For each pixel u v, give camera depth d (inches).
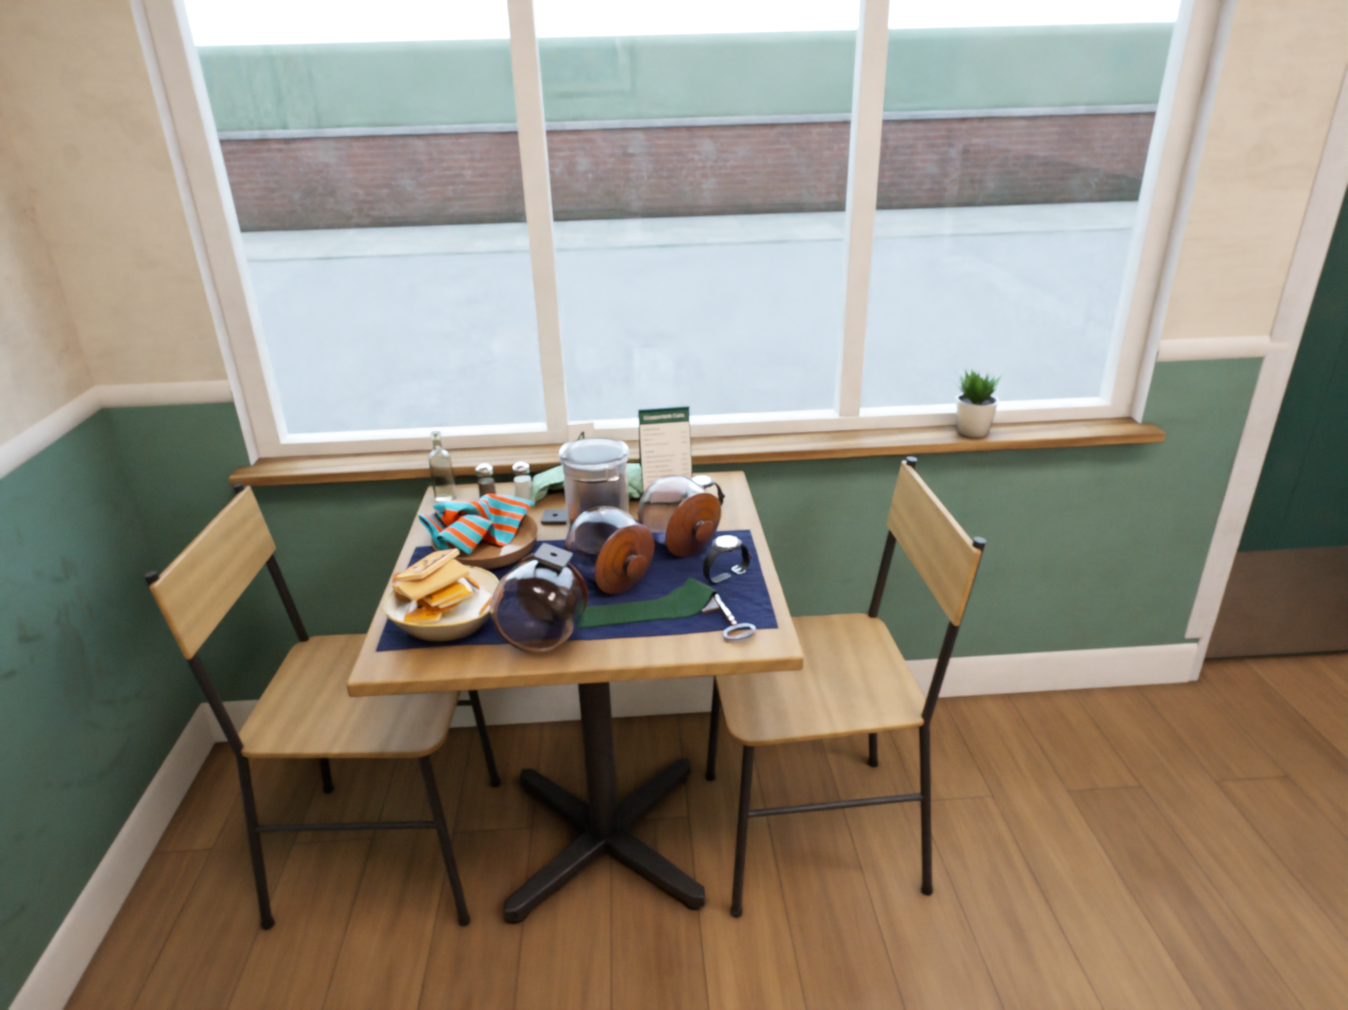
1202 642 95.20
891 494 84.71
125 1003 66.83
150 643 81.50
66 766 68.78
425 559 58.12
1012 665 94.73
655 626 57.84
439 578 55.98
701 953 69.43
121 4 62.90
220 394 75.80
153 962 69.84
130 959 70.12
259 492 80.34
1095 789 83.70
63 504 70.04
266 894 71.02
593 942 70.51
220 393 75.75
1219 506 87.75
